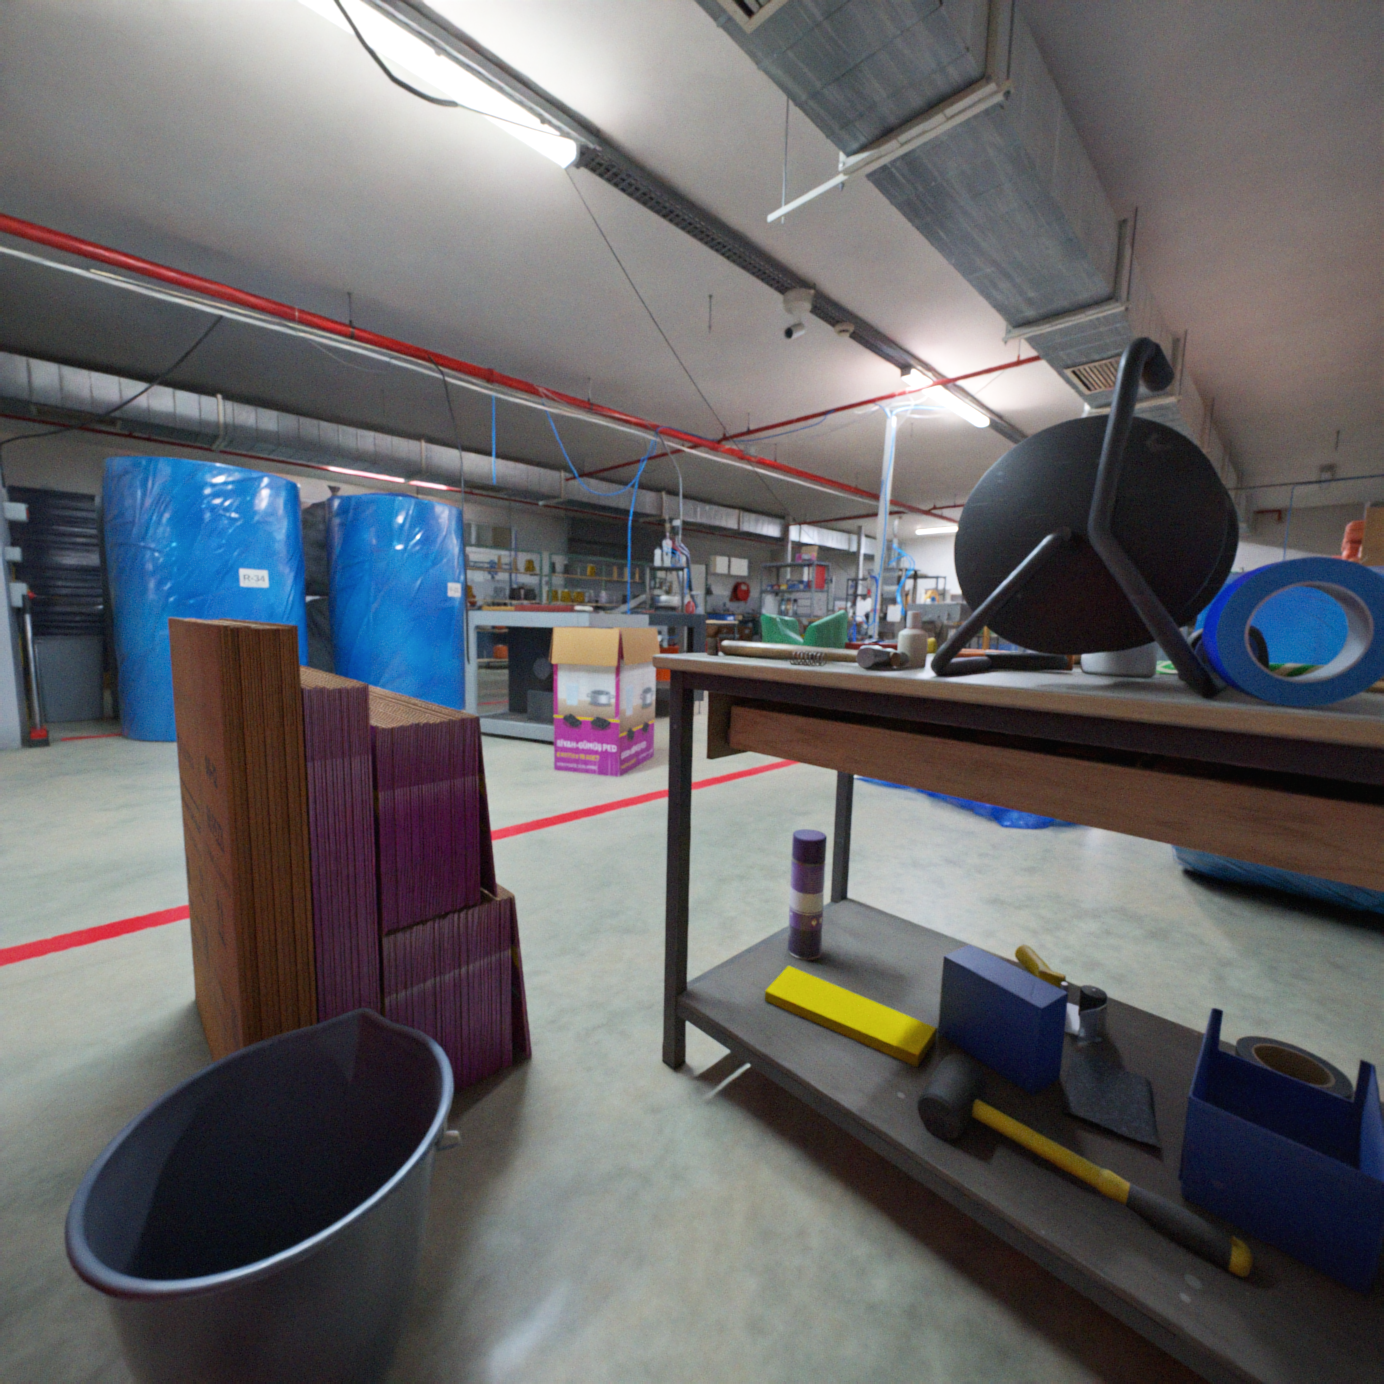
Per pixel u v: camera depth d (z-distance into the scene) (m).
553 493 7.734
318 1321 0.515
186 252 3.286
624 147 2.480
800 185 2.673
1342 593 0.483
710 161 2.545
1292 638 1.570
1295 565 0.486
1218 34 1.953
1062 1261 0.632
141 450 7.492
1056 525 0.630
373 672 4.442
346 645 4.459
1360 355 4.180
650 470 7.910
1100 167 2.529
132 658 3.486
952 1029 0.935
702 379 4.864
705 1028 0.996
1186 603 0.560
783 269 3.258
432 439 6.725
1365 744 0.444
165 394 5.094
